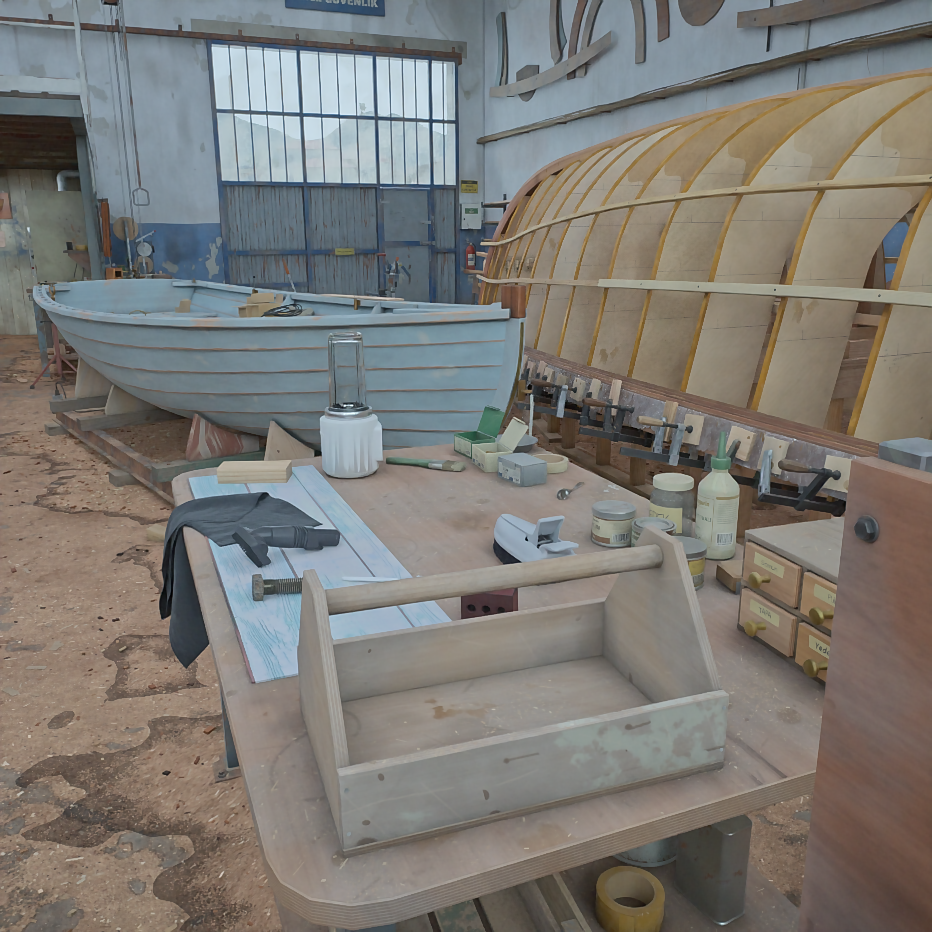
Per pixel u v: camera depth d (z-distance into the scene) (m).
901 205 2.971
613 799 0.838
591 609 1.085
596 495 1.821
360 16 12.849
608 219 4.410
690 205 3.601
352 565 1.432
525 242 6.090
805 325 2.909
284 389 3.414
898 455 0.524
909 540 0.500
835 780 0.576
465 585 0.868
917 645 0.503
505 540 1.445
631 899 1.404
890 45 6.738
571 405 4.149
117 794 2.055
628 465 4.911
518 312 2.765
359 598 0.833
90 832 1.924
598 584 1.356
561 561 0.907
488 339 2.837
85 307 6.101
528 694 1.014
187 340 3.580
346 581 1.365
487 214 14.209
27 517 4.105
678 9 9.096
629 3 9.902
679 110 9.256
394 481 1.934
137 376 4.183
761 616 1.138
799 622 1.076
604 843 0.794
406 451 2.204
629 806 0.828
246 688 1.049
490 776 0.792
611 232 4.435
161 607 1.746
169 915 1.687
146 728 2.331
